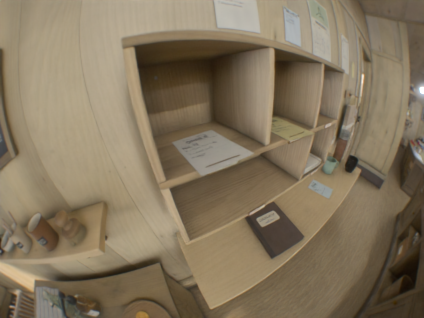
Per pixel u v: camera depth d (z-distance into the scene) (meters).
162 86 0.290
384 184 1.512
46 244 0.166
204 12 0.240
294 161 0.401
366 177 1.758
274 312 0.716
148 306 0.334
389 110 1.055
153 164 0.167
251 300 0.856
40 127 0.183
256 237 0.505
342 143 0.743
